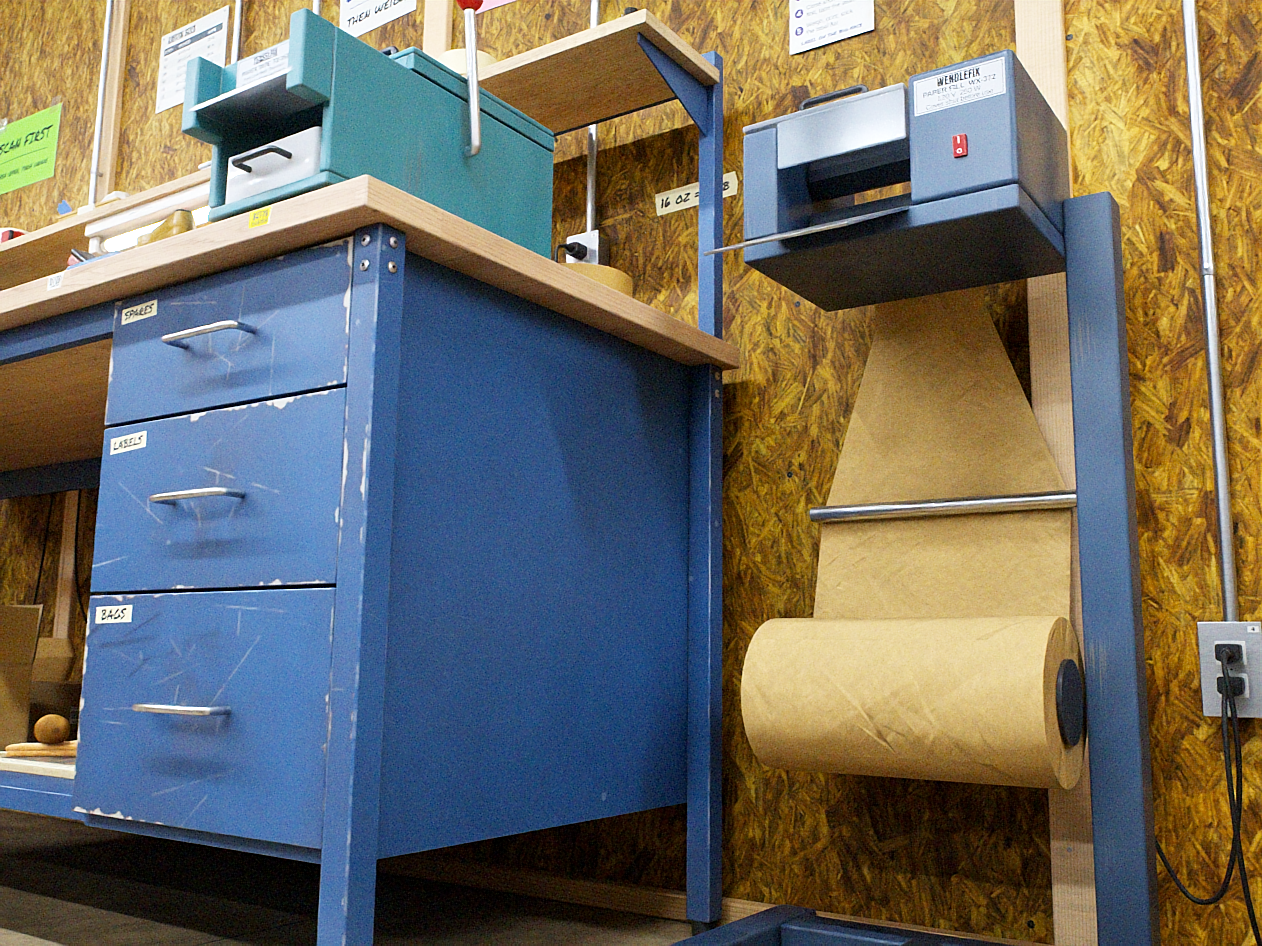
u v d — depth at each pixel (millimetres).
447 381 1360
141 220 2441
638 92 1917
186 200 2334
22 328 1644
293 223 1253
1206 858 1415
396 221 1234
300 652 1213
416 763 1270
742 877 1761
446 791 1305
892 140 1525
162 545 1377
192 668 1312
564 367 1553
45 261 2791
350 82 1274
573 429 1559
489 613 1389
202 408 1372
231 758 1252
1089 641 1394
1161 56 1578
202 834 1292
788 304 1855
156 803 1315
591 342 1610
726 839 1785
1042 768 1281
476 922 1758
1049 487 1548
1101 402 1425
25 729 2033
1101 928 1342
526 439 1474
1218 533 1435
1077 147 1626
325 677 1186
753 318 1889
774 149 1509
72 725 2216
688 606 1766
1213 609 1448
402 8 2496
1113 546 1393
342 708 1163
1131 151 1584
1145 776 1356
